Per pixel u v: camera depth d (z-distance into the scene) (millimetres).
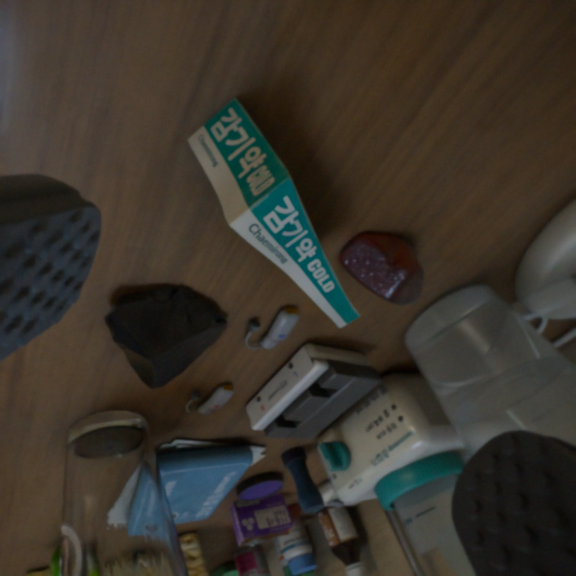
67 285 61
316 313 281
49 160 164
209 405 325
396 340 334
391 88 175
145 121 162
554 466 55
